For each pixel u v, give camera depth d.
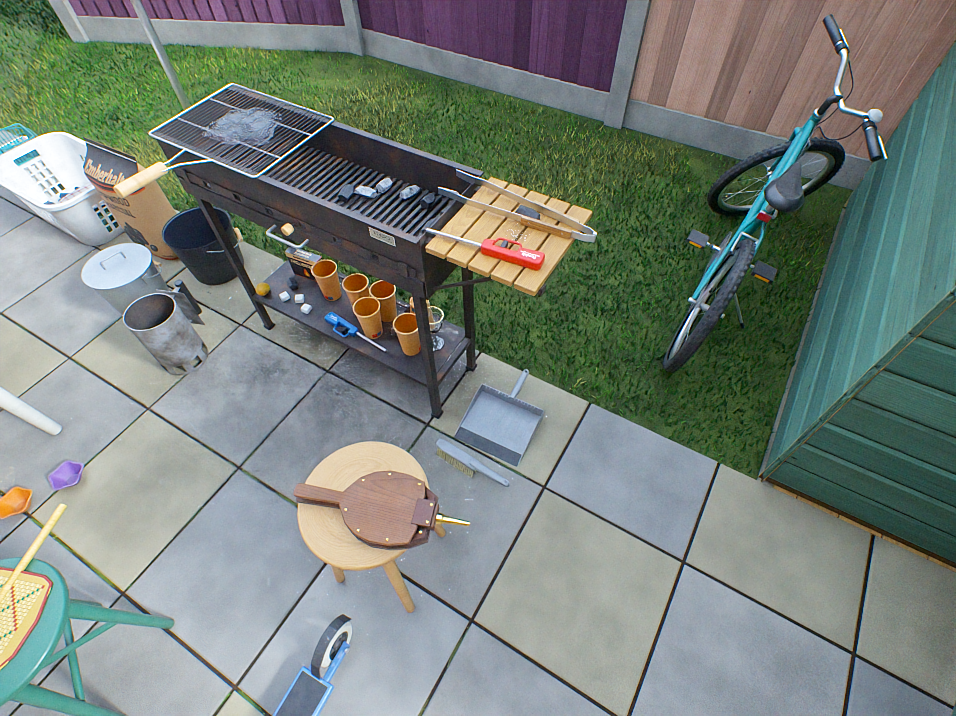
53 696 1.168
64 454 1.829
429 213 1.481
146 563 1.606
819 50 2.263
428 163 1.375
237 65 3.440
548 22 2.763
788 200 1.549
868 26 2.133
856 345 1.396
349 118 3.042
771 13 2.255
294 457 1.800
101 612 1.265
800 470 1.578
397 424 1.865
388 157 1.438
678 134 2.802
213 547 1.629
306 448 1.819
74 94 3.245
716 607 1.497
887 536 1.599
